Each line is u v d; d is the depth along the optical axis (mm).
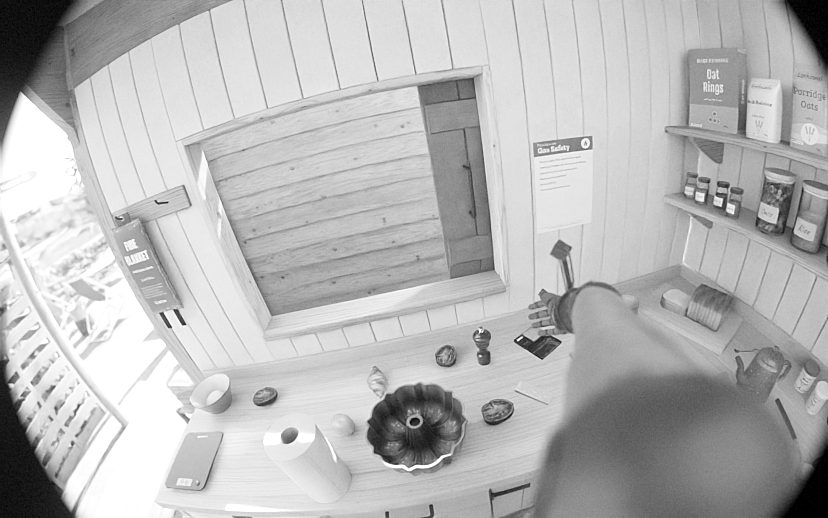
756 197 724
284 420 610
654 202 990
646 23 711
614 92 803
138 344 2952
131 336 3145
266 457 745
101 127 620
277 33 630
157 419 1898
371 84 721
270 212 1589
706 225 939
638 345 130
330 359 1066
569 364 181
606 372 120
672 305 949
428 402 836
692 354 791
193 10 552
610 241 1033
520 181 892
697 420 58
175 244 817
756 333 759
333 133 1464
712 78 669
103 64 539
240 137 1391
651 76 787
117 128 634
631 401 77
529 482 702
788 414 478
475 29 693
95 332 3380
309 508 606
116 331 3322
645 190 963
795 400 496
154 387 2249
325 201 1610
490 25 691
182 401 1433
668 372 83
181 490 625
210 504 598
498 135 826
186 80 631
